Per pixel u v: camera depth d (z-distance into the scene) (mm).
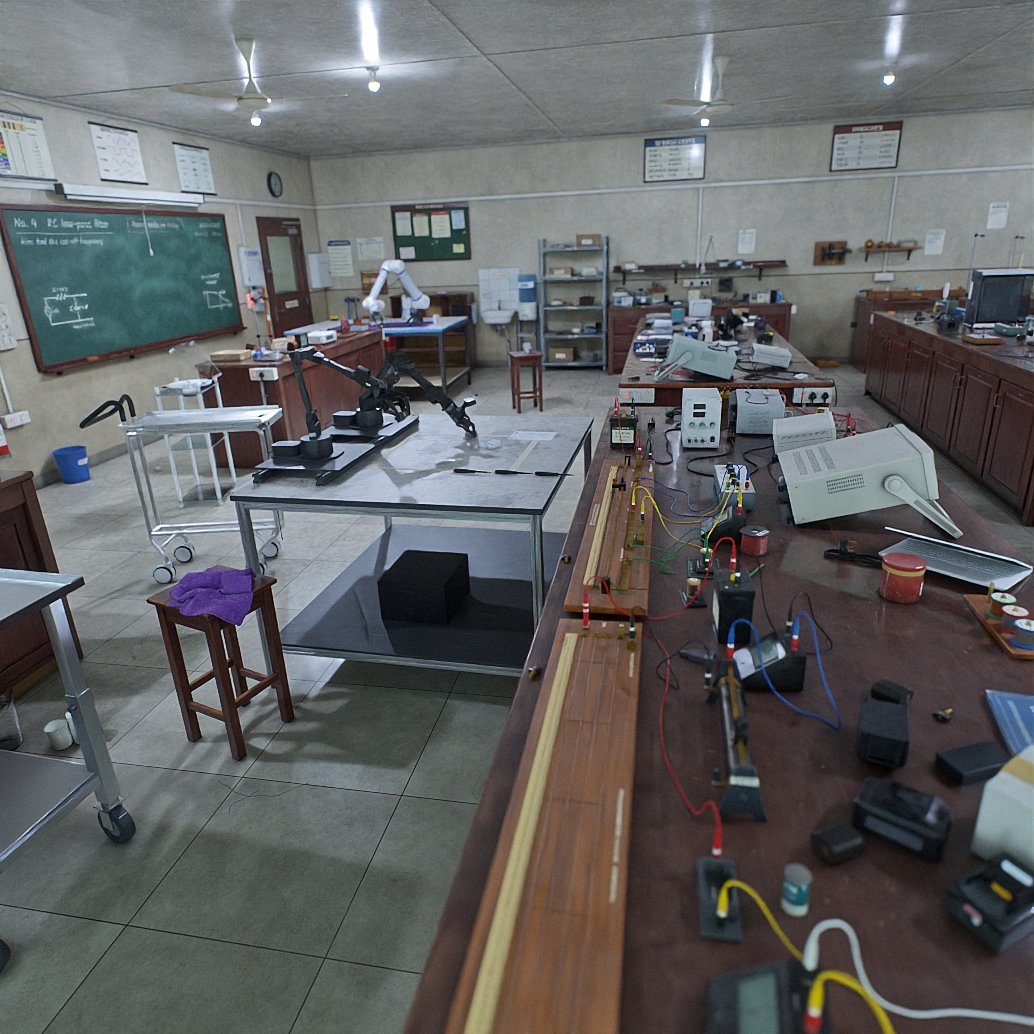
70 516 5259
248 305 8819
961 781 1168
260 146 8952
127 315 6827
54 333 6015
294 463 2976
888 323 7142
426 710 2887
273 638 2712
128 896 2106
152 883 2146
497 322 10126
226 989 1827
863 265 9313
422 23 4309
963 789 1164
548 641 1647
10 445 5666
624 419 3067
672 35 4812
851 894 990
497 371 10366
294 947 1929
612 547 1967
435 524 4802
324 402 6745
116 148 6658
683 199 9453
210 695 3049
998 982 867
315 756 2653
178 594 2499
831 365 9552
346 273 10676
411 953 1899
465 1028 812
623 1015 849
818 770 1219
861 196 9047
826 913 964
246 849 2253
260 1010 1773
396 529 4124
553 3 4051
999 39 5289
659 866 1047
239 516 2803
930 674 1464
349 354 7254
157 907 2066
